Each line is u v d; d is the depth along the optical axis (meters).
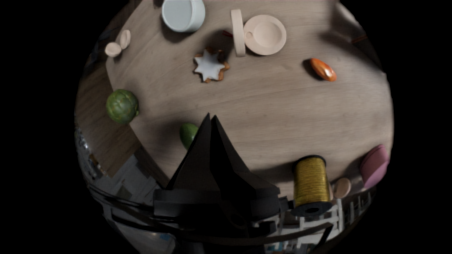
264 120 0.204
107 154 1.349
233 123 0.226
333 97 0.143
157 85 0.233
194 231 0.067
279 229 0.812
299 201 0.156
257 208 0.063
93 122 1.127
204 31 0.150
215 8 0.125
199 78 0.197
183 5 0.102
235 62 0.166
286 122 0.192
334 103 0.147
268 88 0.173
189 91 0.217
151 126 0.329
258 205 0.065
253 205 0.063
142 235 2.279
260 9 0.113
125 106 0.226
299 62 0.138
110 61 0.244
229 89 0.193
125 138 1.774
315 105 0.161
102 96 1.309
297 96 0.164
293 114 0.181
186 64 0.189
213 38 0.153
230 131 0.239
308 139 0.195
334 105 0.148
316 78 0.140
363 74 0.101
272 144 0.225
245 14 0.122
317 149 0.199
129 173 2.877
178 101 0.239
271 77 0.163
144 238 2.269
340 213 0.511
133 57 0.210
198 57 0.167
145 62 0.209
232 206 0.063
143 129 0.361
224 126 0.237
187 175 0.055
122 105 0.219
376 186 0.136
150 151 0.440
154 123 0.314
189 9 0.106
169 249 2.849
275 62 0.149
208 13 0.131
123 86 0.281
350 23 0.068
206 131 0.094
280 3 0.099
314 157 0.207
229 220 0.050
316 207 0.140
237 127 0.229
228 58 0.165
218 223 0.053
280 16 0.111
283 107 0.181
